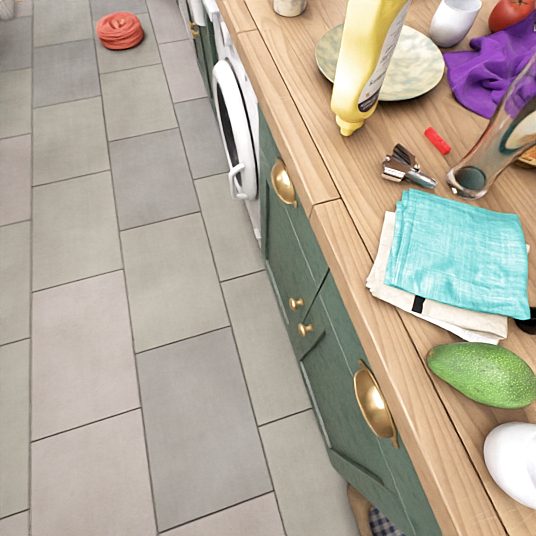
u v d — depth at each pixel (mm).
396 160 408
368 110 394
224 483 1037
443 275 348
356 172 425
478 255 358
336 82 356
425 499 356
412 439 301
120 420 1113
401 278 343
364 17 286
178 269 1359
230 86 849
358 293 352
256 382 1169
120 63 1935
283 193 546
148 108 1772
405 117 469
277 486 1035
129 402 1137
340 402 665
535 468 277
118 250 1395
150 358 1202
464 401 306
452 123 465
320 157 437
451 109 477
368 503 789
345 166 429
